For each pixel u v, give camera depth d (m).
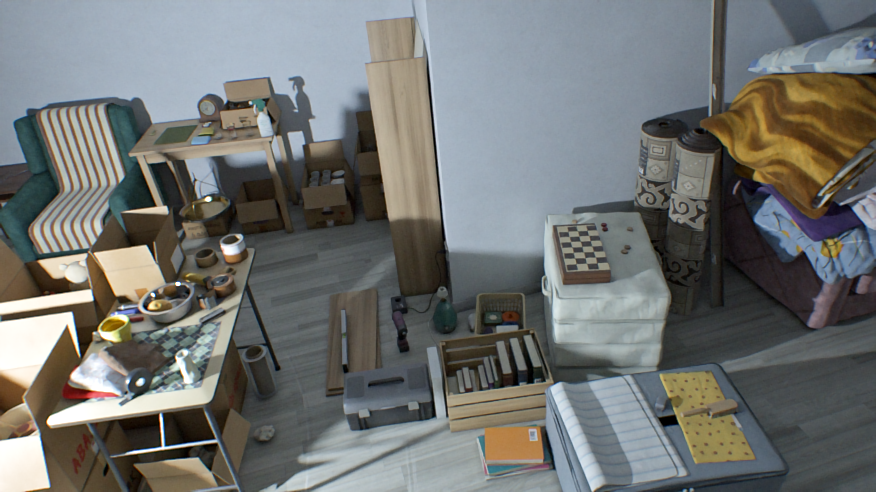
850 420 2.604
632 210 3.388
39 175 3.983
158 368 2.132
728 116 2.793
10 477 2.009
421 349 3.171
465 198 3.025
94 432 2.112
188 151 3.857
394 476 2.543
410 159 3.048
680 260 3.076
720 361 2.942
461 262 3.231
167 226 2.539
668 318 3.225
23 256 3.762
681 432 2.261
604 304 2.559
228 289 2.463
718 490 2.124
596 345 2.711
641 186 3.122
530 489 2.444
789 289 3.096
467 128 2.825
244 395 2.990
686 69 3.004
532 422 2.722
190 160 4.400
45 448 2.040
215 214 4.268
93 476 2.280
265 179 4.435
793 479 2.394
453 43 2.594
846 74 2.543
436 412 2.748
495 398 2.616
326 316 3.458
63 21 3.802
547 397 2.478
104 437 2.398
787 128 2.551
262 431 2.727
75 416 1.988
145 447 2.773
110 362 2.080
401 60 2.759
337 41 4.054
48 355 2.072
